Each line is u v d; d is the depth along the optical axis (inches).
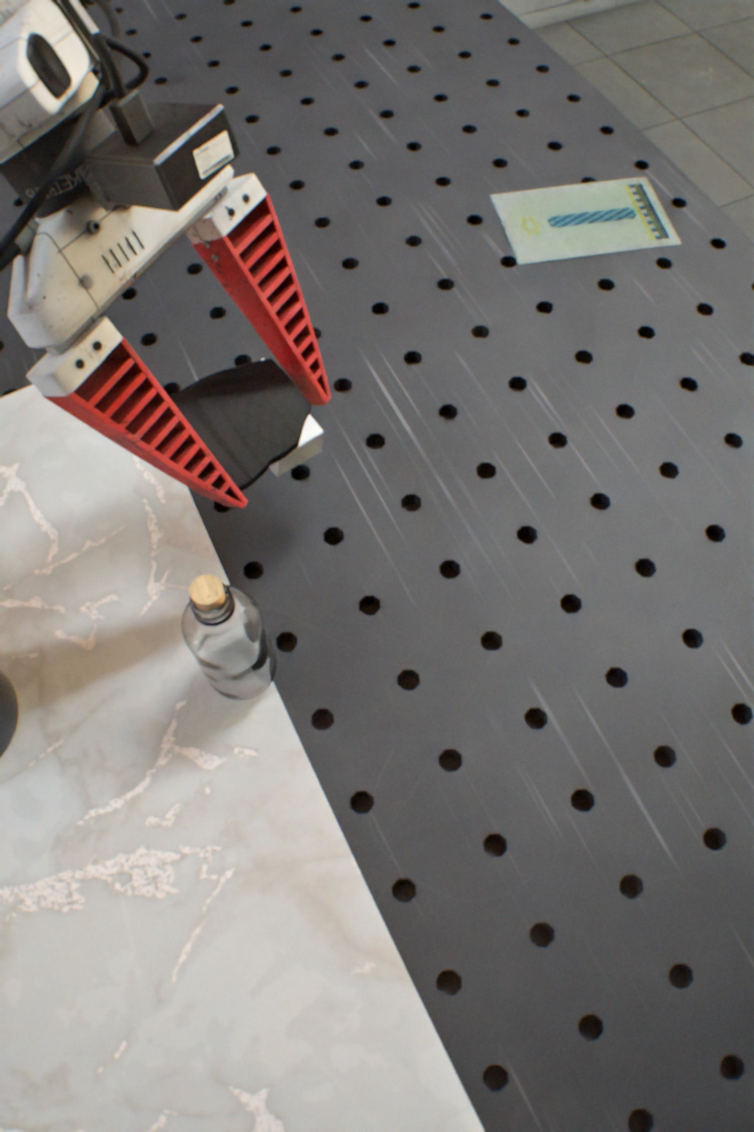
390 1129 15.14
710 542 20.61
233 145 13.41
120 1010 16.35
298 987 16.45
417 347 23.77
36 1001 16.46
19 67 11.10
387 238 25.81
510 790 18.15
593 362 23.28
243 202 17.03
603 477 21.59
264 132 28.54
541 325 23.96
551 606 20.06
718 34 87.15
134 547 21.22
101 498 21.93
